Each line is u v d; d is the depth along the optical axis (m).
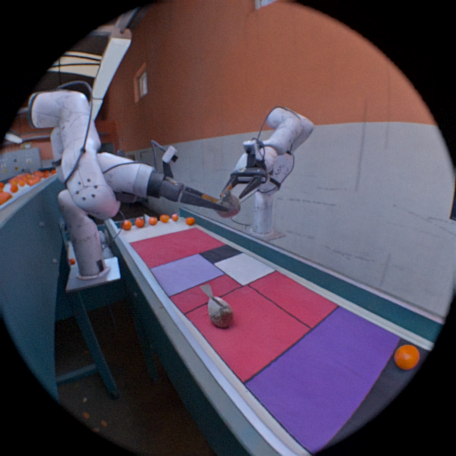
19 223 0.299
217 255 0.894
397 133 1.118
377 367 0.380
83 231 0.653
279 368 0.404
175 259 0.865
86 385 1.200
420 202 1.101
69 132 0.424
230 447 0.279
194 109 2.890
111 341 1.576
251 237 0.918
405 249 1.222
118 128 7.297
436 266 1.075
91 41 4.597
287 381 0.376
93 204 0.389
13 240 0.256
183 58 2.839
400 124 1.089
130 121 5.770
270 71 1.746
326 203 1.627
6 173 5.572
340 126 1.398
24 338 0.201
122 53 0.949
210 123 2.654
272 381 0.378
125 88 5.656
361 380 0.358
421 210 1.105
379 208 1.312
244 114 2.135
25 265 0.287
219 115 2.470
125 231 1.203
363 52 1.112
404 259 1.236
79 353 1.439
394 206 1.232
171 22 2.895
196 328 0.513
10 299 0.197
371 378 0.359
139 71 4.553
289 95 1.662
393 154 1.169
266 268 0.786
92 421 0.971
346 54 1.209
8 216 0.256
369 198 1.353
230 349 0.453
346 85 1.283
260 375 0.391
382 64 1.046
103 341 1.570
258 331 0.501
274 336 0.484
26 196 0.425
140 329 1.083
